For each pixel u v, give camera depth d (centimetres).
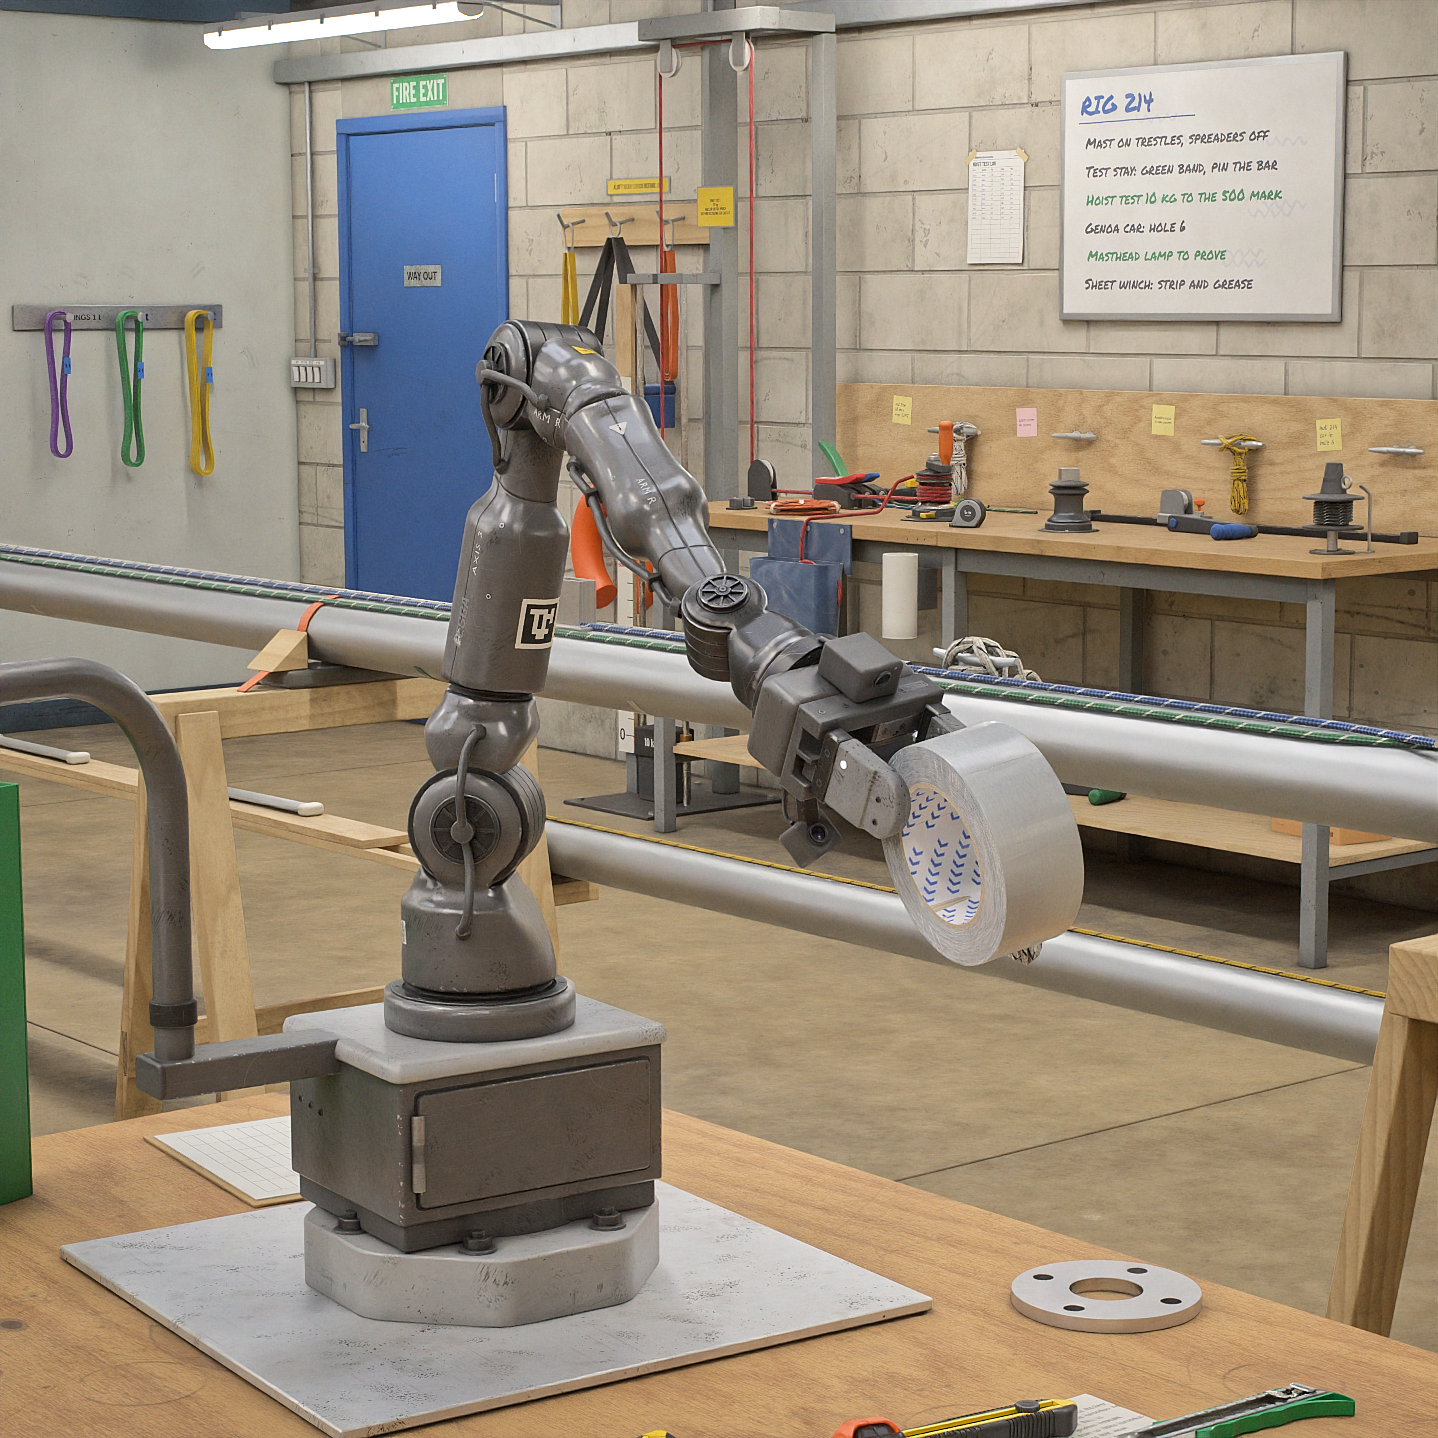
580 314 990.7
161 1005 202.0
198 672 1111.5
